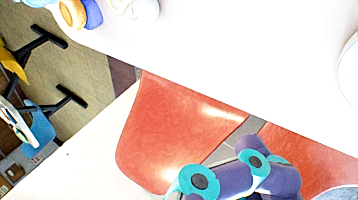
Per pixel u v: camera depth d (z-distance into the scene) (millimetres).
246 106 479
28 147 2973
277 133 676
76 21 522
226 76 463
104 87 2546
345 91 317
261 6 347
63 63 2790
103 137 1113
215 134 908
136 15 432
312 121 411
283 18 339
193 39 455
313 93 380
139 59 585
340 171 806
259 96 446
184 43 474
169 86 1061
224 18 392
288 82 394
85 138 1105
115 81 2339
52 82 3384
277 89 415
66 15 537
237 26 388
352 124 371
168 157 923
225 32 407
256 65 411
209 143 894
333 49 324
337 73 311
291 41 352
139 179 911
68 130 4387
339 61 299
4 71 4185
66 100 3106
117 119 1176
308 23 323
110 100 2645
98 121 1165
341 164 798
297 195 110
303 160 781
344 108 364
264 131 612
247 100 468
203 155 874
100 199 943
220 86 487
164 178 881
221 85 484
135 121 1010
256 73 420
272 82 412
